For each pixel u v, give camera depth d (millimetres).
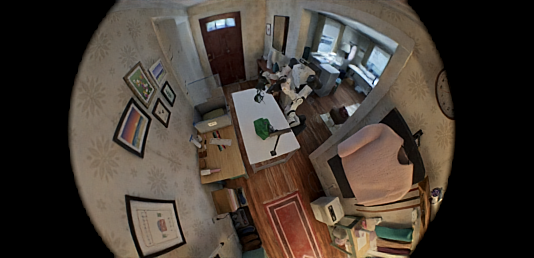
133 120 324
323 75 2325
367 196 518
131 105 308
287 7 943
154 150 483
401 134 303
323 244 995
